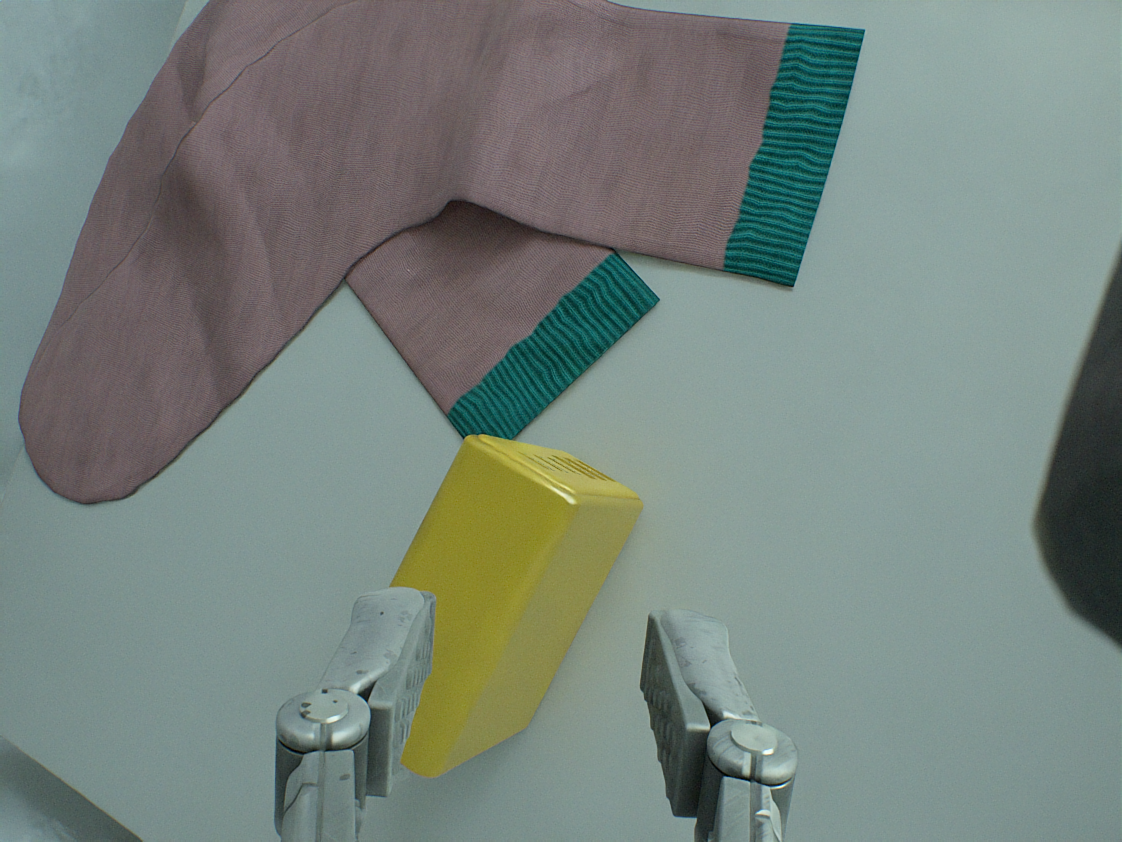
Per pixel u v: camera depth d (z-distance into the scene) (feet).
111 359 1.018
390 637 0.449
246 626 0.935
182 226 0.983
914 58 0.756
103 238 1.051
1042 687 0.677
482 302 0.868
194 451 0.982
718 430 0.782
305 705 0.382
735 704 0.423
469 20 0.904
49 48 1.247
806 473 0.753
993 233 0.721
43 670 1.026
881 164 0.757
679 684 0.437
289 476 0.935
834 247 0.764
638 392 0.811
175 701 0.957
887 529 0.726
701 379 0.792
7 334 1.351
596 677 0.798
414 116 0.908
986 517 0.702
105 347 1.023
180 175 0.947
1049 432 0.693
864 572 0.729
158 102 1.042
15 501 1.068
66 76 1.282
